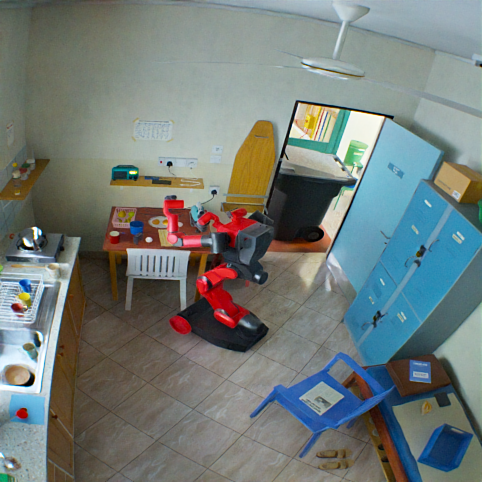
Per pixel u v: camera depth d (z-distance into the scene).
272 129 3.150
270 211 4.467
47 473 1.238
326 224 5.176
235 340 3.040
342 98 3.060
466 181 2.230
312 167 4.023
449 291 2.229
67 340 2.365
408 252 2.681
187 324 3.108
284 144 3.313
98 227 3.636
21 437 1.356
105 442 2.175
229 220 3.810
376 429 2.247
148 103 2.871
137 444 2.217
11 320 1.956
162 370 2.843
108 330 3.097
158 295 3.572
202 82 2.816
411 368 2.483
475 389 2.293
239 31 2.546
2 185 2.487
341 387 2.463
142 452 2.166
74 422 2.260
